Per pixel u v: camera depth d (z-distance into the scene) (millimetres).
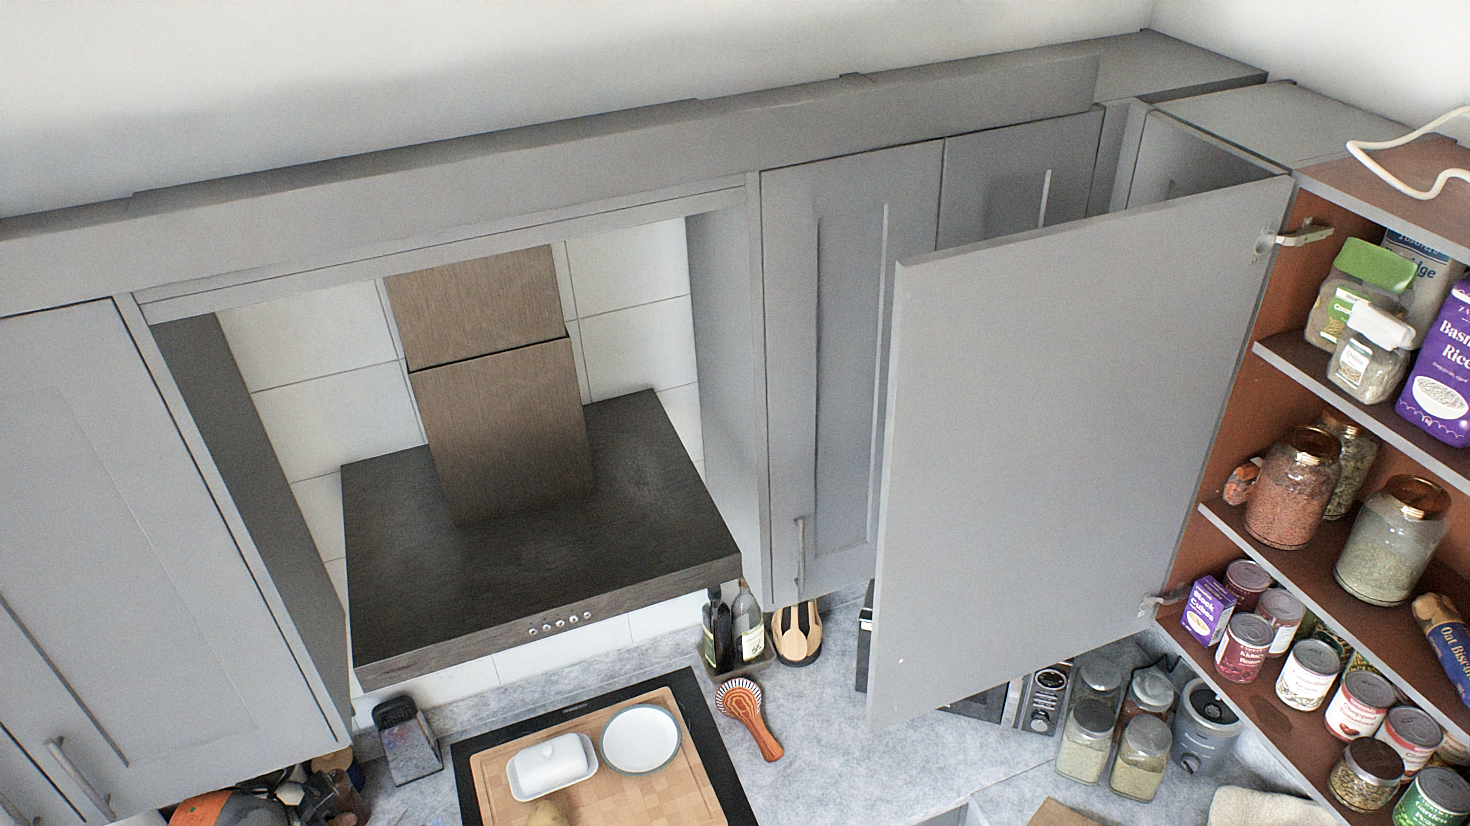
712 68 1559
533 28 1421
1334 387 1324
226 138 1349
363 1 1317
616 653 2253
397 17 1344
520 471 1549
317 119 1380
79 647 1355
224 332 1496
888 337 1588
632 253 1688
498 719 2222
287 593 1477
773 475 1670
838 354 1578
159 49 1259
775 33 1565
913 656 1556
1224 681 1685
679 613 2275
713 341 1714
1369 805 1463
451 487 1516
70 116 1264
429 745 2064
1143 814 1981
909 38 1660
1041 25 1742
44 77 1229
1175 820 1968
